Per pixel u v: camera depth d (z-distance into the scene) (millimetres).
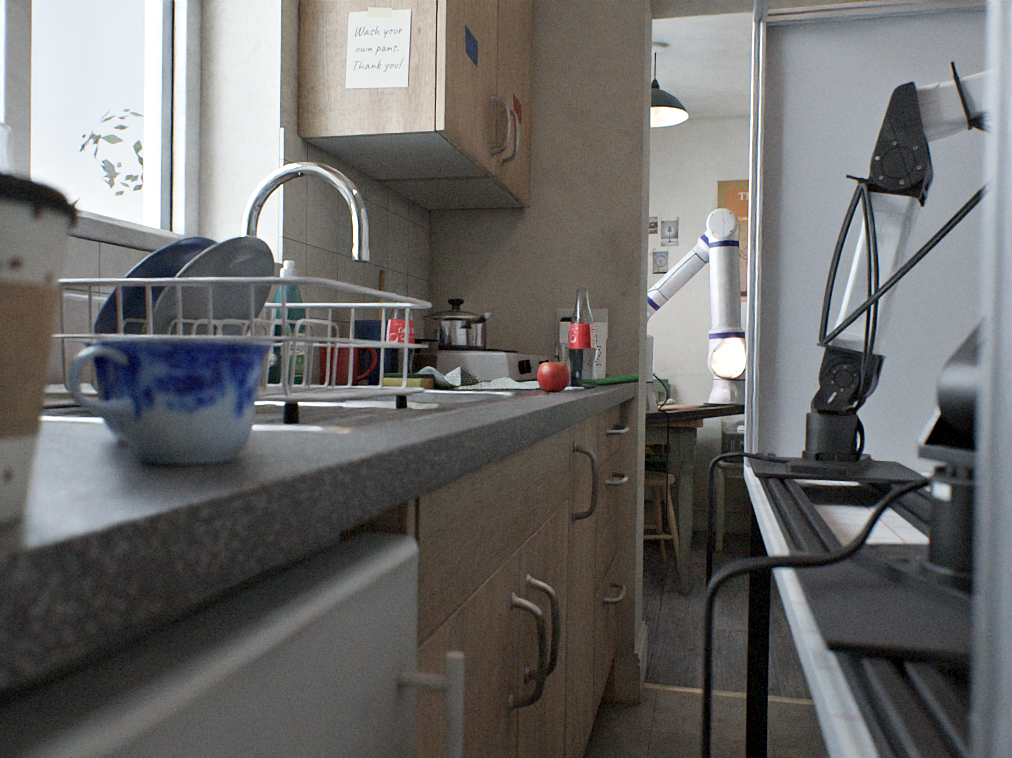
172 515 302
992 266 181
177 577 305
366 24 1641
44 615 243
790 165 1366
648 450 4501
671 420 3199
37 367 278
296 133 1677
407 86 1623
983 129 962
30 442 282
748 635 1350
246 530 351
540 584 1115
